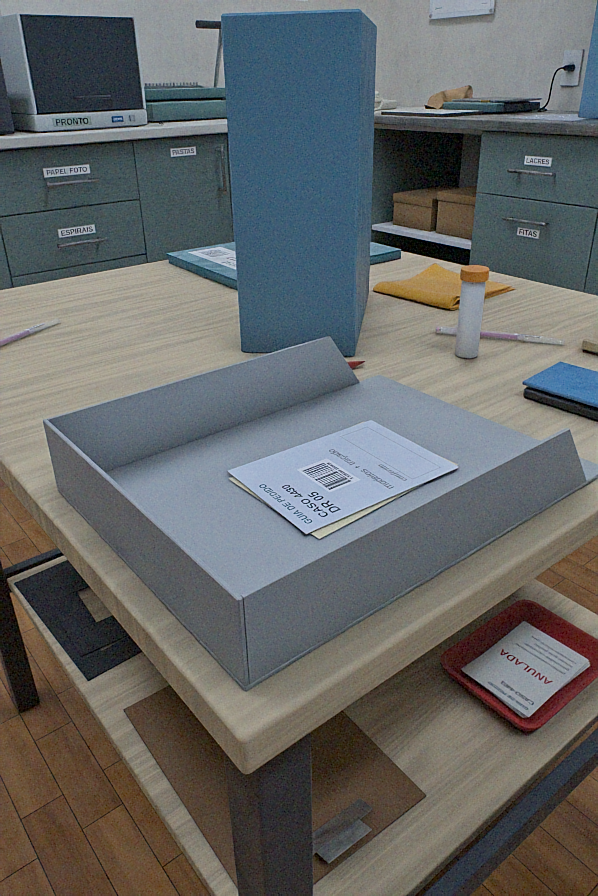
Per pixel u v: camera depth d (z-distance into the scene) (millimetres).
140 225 2264
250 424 619
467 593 422
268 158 686
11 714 1285
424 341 812
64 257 2148
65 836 1077
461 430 601
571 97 2569
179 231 2359
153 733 880
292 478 529
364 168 759
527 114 2404
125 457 556
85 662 991
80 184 2098
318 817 777
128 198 2207
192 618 383
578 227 2089
